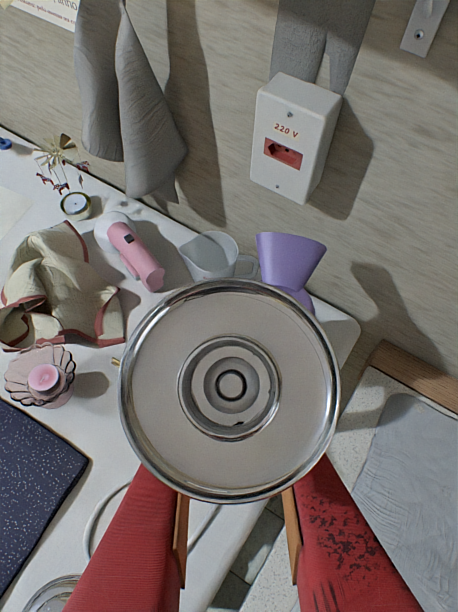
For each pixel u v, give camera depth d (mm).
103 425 582
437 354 648
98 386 606
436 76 355
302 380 107
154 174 572
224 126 532
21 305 651
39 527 517
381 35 354
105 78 480
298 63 409
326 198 531
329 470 130
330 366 106
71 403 594
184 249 712
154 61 513
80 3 418
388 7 335
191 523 531
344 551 109
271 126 435
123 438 575
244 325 110
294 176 471
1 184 765
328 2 352
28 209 742
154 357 109
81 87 490
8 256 698
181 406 107
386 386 657
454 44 330
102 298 659
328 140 446
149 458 104
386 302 620
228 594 1208
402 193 463
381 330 681
